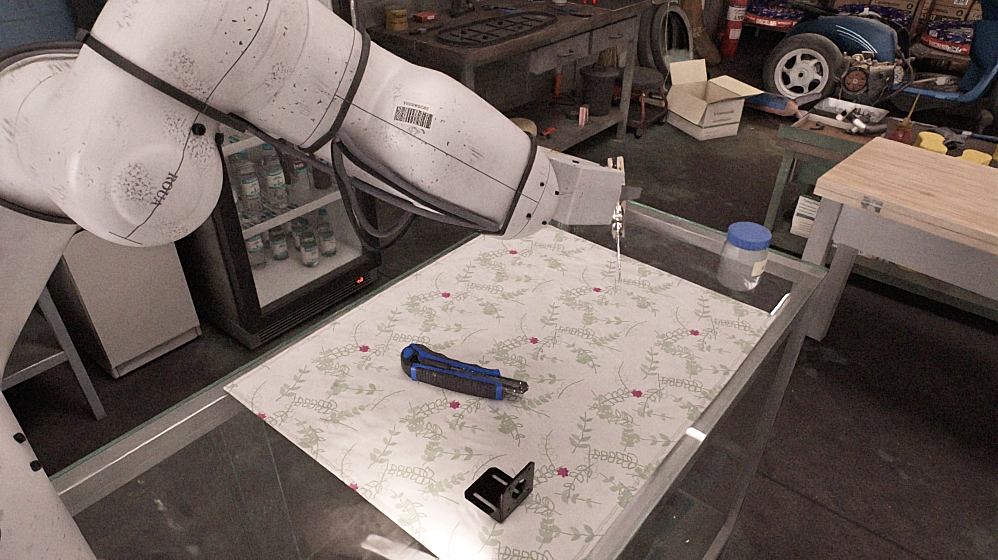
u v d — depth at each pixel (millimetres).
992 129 4225
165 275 2106
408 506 647
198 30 302
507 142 421
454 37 2715
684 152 3811
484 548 611
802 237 2777
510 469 688
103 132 297
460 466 690
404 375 804
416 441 717
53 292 2124
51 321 1782
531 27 2884
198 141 326
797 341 1092
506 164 425
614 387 794
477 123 396
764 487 1846
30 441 1929
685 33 4990
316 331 871
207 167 333
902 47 4565
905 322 2497
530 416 752
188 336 2279
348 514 639
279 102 349
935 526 1751
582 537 623
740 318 914
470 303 930
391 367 816
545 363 828
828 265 2823
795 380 2215
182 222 335
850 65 4187
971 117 4404
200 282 2262
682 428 741
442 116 378
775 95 4314
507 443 718
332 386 786
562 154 619
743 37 6074
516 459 699
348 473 680
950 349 2369
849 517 1769
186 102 313
